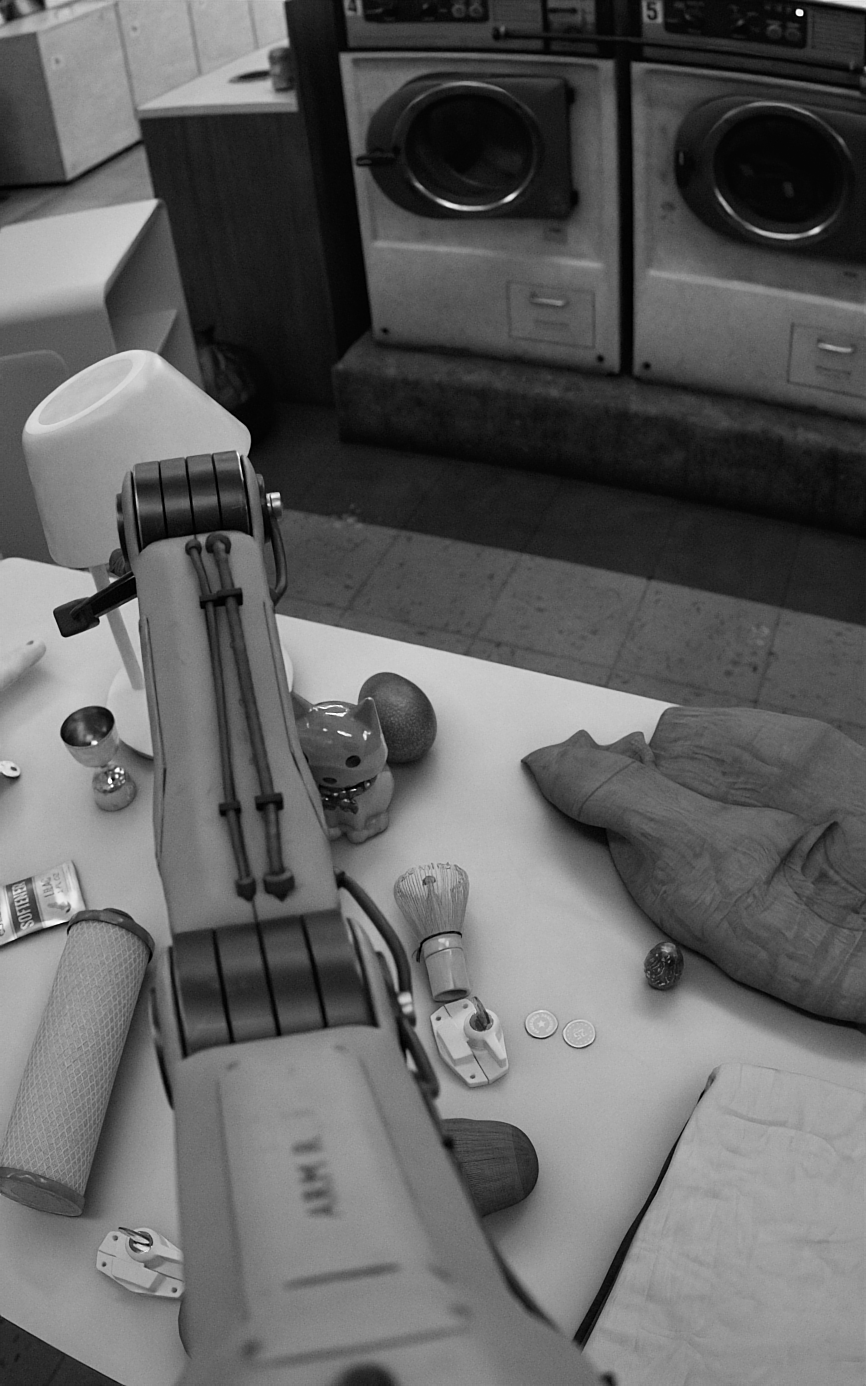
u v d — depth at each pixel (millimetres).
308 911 454
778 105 1999
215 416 887
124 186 4994
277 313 2987
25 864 978
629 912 892
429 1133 318
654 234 2380
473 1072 796
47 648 1190
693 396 2606
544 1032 820
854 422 2488
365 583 2575
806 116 1990
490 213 2415
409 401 2834
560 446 2746
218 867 456
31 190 5216
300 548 2692
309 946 417
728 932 811
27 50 4598
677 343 2545
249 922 442
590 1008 833
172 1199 743
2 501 2180
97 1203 741
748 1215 653
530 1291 675
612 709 1053
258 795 480
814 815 893
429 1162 296
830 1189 657
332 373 2865
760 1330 595
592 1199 720
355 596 2546
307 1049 339
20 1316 674
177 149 2707
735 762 929
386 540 2683
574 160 2325
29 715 1117
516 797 988
